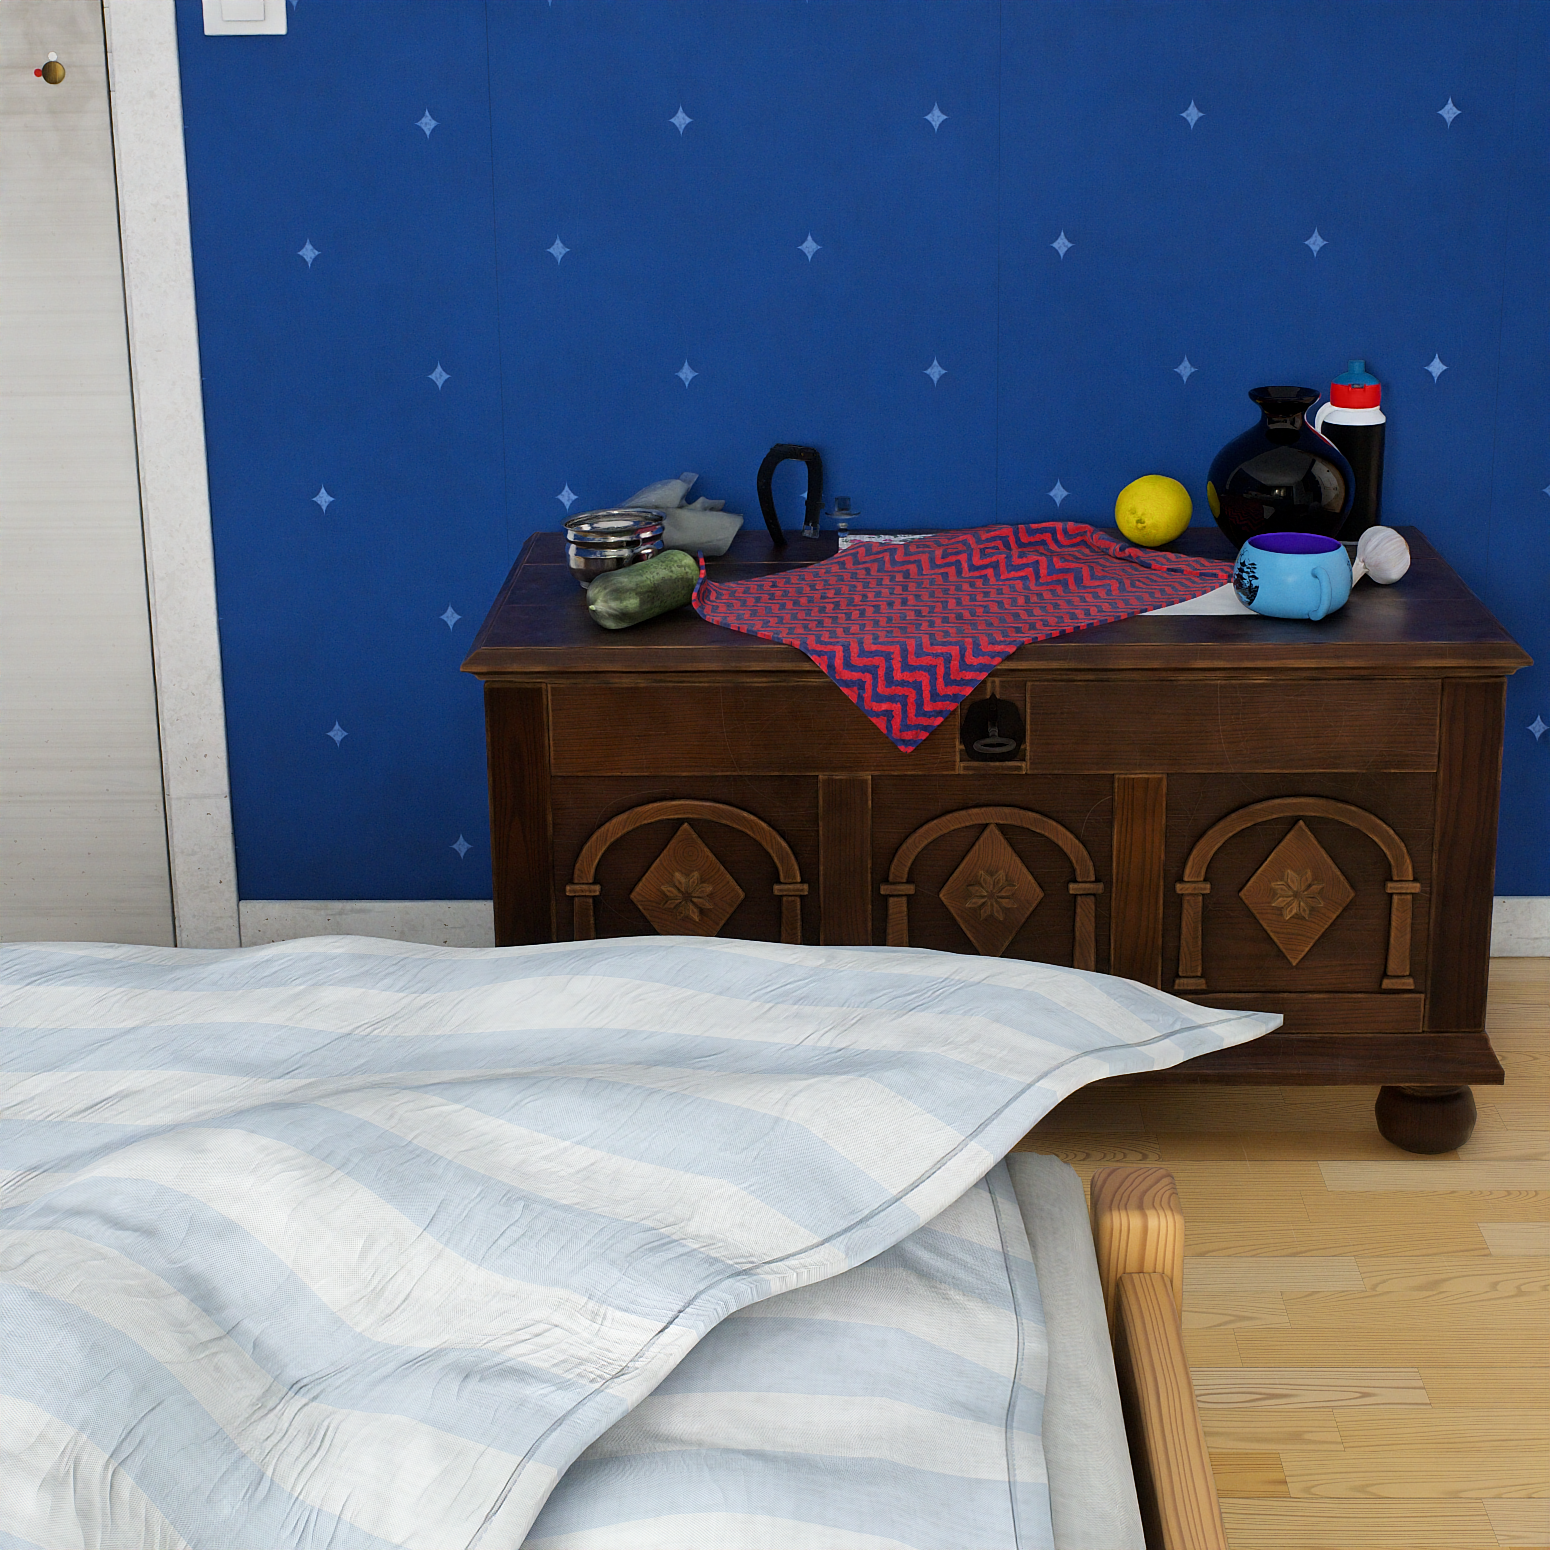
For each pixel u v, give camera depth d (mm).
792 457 2949
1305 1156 2712
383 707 3174
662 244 3016
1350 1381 2301
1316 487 2801
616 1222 1102
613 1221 1102
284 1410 969
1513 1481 2152
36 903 3256
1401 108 2953
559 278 3029
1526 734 3145
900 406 3059
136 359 3055
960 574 2795
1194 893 2630
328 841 3222
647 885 2642
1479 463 3058
